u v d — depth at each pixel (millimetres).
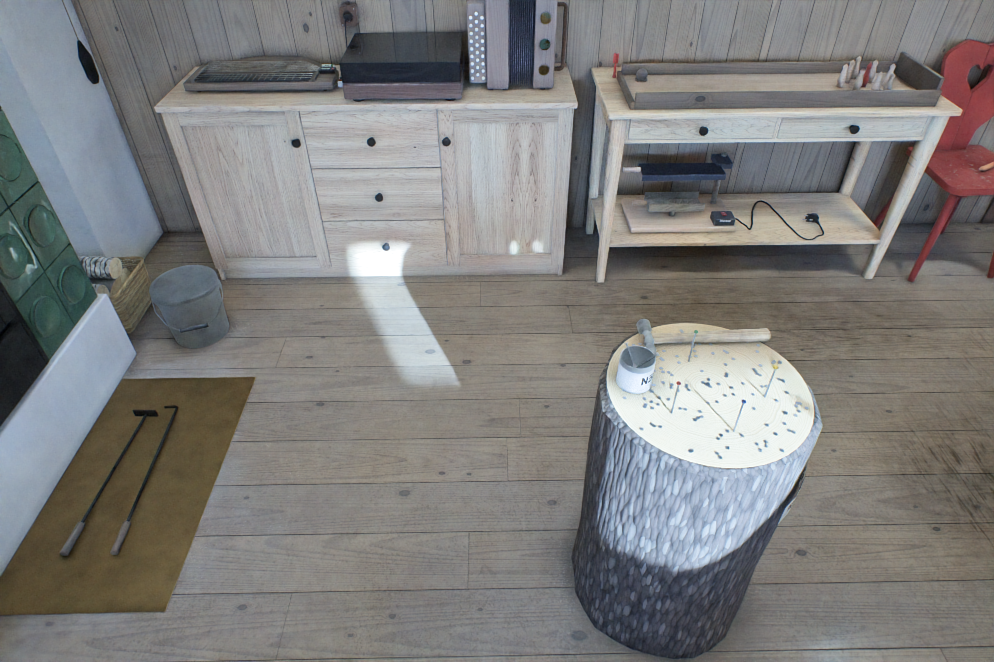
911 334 2605
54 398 2053
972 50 2617
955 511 1976
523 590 1788
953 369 2450
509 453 2152
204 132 2454
